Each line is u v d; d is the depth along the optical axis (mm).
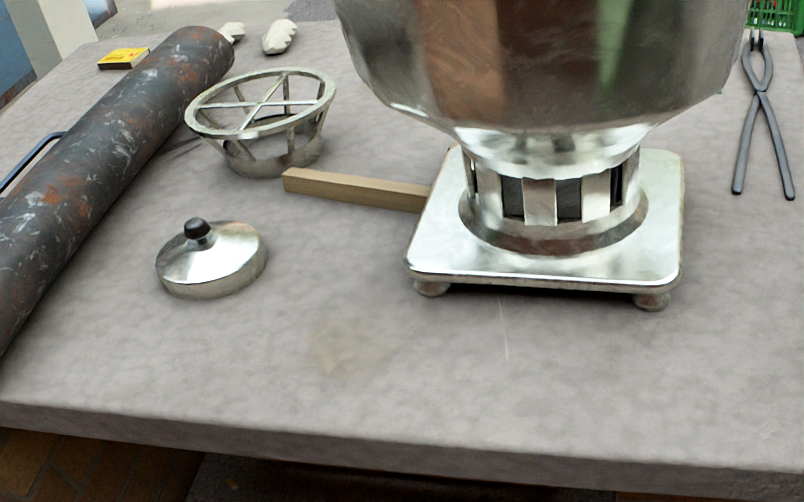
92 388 519
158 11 2336
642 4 334
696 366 511
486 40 348
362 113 724
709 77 404
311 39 845
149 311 565
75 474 854
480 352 525
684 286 557
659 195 571
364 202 627
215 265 558
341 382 514
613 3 328
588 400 497
